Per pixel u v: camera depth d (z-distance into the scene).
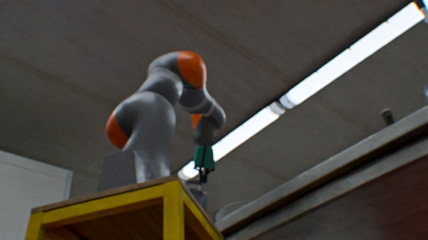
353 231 1.429
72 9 3.113
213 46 3.479
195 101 1.814
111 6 3.112
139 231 1.161
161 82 1.484
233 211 1.470
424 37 3.594
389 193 1.226
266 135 4.536
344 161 1.091
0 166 3.493
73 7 3.101
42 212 1.024
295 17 3.312
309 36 3.476
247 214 1.294
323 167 1.135
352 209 1.296
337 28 3.435
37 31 3.249
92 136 4.325
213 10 3.199
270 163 4.995
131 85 3.774
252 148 4.716
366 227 1.409
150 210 1.069
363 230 1.427
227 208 1.484
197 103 1.830
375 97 4.163
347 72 3.851
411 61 3.806
